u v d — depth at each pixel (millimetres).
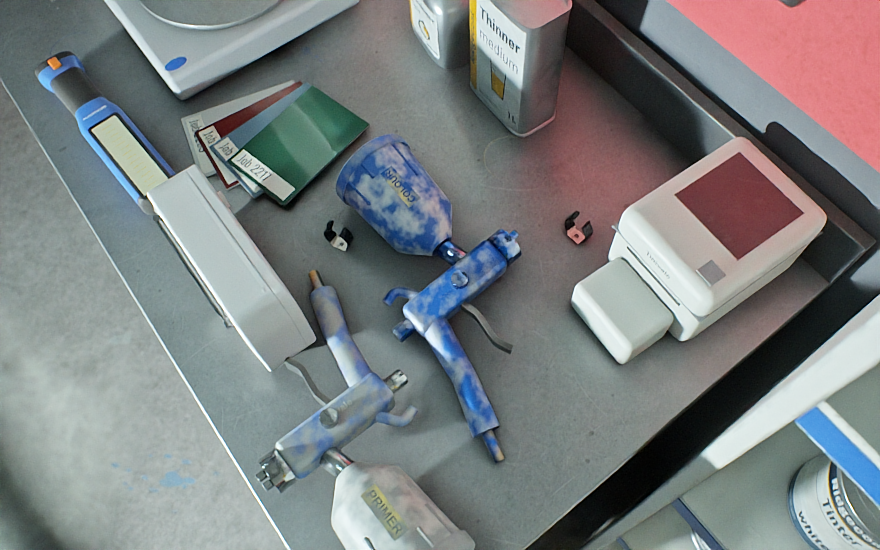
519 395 735
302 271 803
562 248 809
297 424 726
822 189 752
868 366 388
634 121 886
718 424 1271
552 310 776
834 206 734
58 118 904
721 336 760
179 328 775
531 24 728
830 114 688
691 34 780
